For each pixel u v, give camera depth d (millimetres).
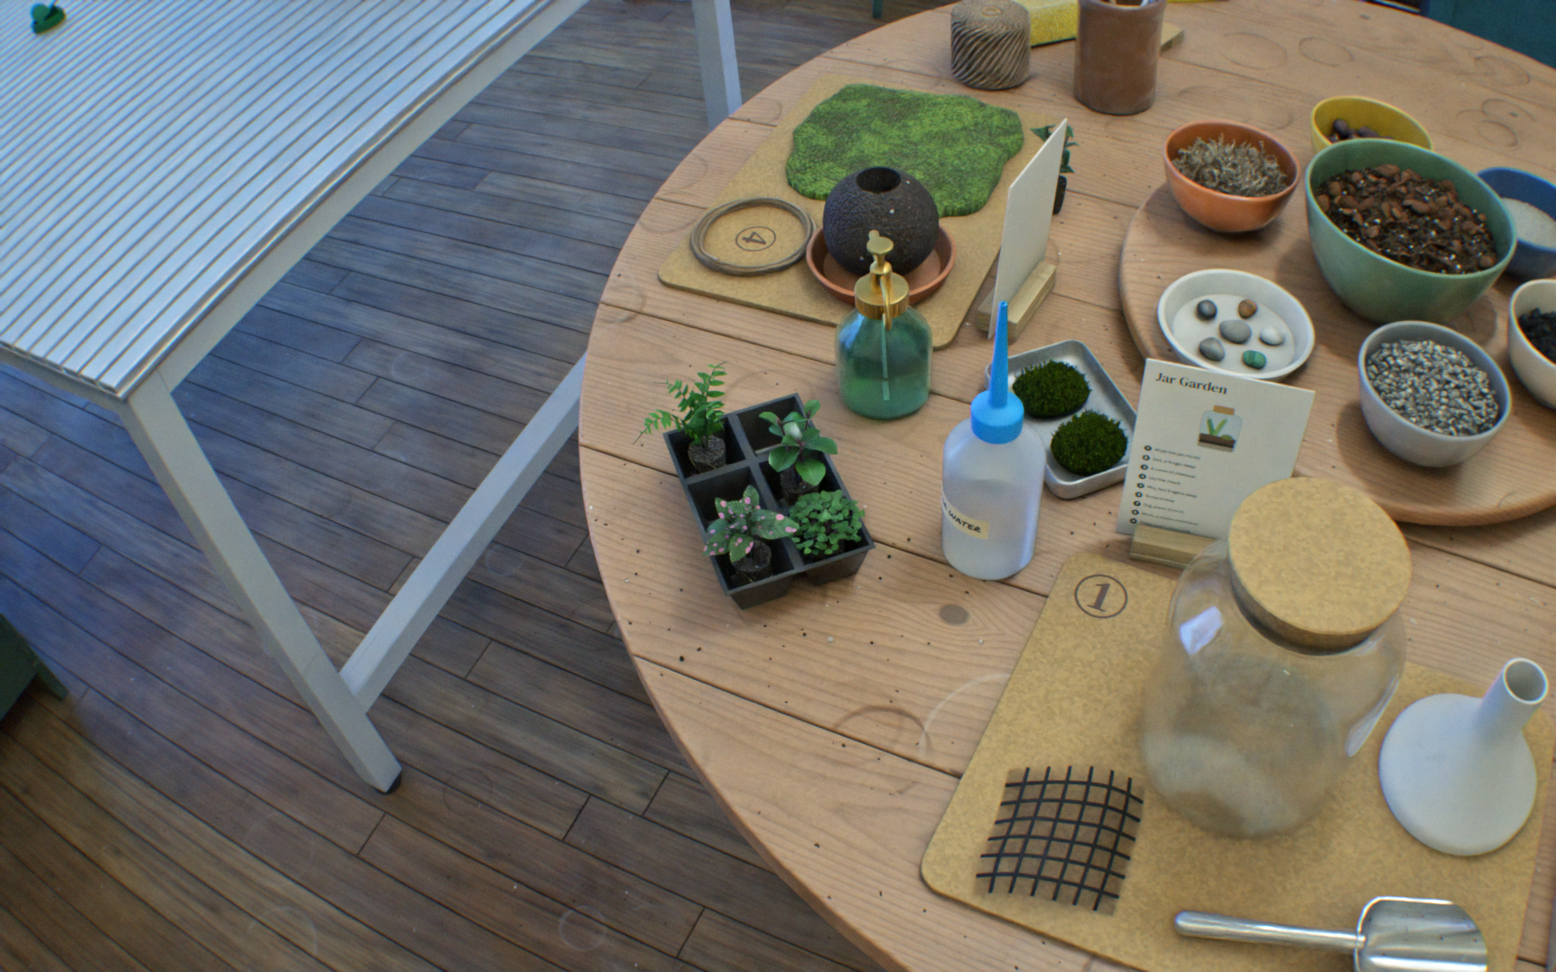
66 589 2047
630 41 3124
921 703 751
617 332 992
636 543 850
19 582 2068
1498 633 738
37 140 1447
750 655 784
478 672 1873
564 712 1816
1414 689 713
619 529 859
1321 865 646
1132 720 722
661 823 1687
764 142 1144
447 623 1938
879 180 959
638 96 2926
